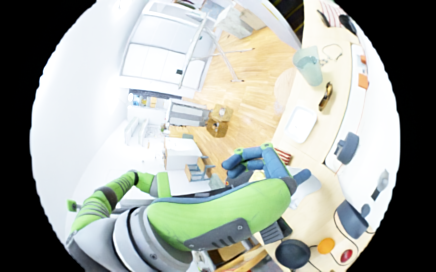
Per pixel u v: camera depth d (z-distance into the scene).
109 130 2.124
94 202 0.117
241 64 1.489
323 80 0.174
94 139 1.380
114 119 2.391
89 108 1.068
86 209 0.072
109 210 0.173
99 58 0.847
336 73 0.135
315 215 0.169
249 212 0.051
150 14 1.137
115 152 1.782
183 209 0.055
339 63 0.116
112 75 1.589
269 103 1.089
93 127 1.306
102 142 1.754
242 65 1.469
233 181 1.148
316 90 0.197
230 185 1.173
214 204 0.059
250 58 1.314
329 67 0.147
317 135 0.204
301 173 0.105
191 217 0.051
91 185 0.903
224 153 1.761
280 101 0.564
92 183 0.939
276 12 0.331
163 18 1.360
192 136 3.009
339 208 0.060
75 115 0.718
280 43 0.855
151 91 3.539
